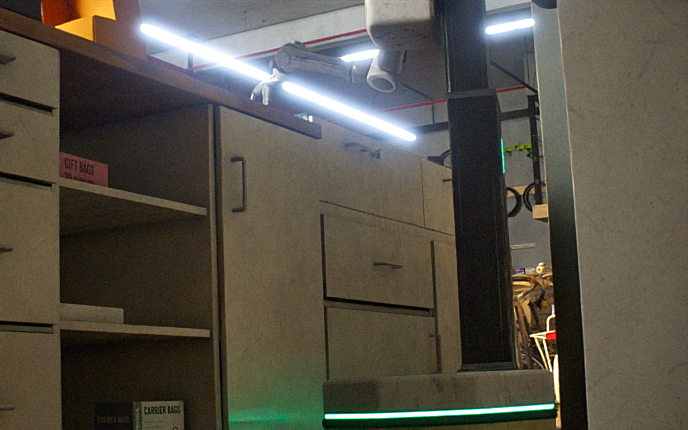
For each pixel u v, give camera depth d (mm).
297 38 11427
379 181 3469
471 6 2677
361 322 3210
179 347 2623
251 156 2769
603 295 914
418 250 3601
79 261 2815
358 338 3184
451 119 2633
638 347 893
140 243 2720
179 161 2688
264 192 2802
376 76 3381
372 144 3457
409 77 13740
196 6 10968
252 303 2698
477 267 2568
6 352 1985
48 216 2122
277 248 2825
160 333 2424
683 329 876
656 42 914
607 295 912
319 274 2993
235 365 2606
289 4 11020
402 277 3476
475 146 2610
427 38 2825
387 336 3342
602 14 942
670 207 893
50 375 2076
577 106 945
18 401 1995
